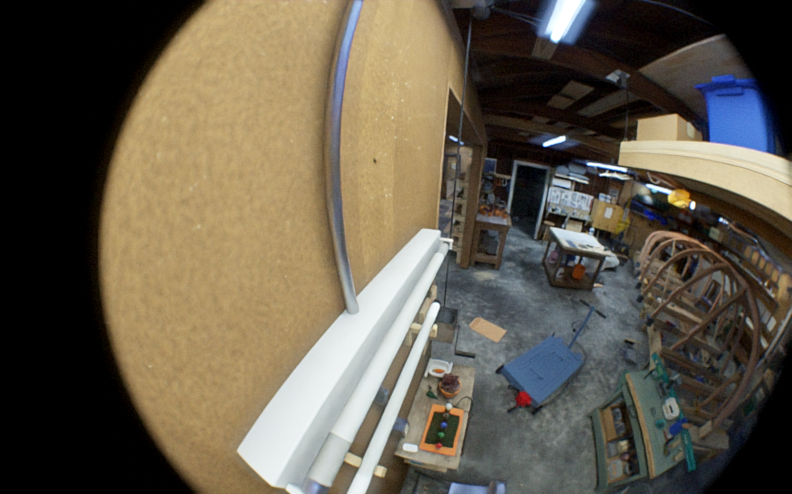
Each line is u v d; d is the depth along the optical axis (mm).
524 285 3403
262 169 107
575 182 4621
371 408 361
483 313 2715
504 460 1013
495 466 968
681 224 3901
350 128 200
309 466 89
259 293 122
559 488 667
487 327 2458
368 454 205
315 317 200
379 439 236
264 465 50
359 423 149
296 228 161
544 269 3979
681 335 1455
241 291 103
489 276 3596
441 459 547
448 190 8986
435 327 519
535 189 7094
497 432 1265
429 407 784
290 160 134
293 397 129
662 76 331
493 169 3480
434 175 605
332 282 230
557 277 3459
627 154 563
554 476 790
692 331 1050
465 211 3457
